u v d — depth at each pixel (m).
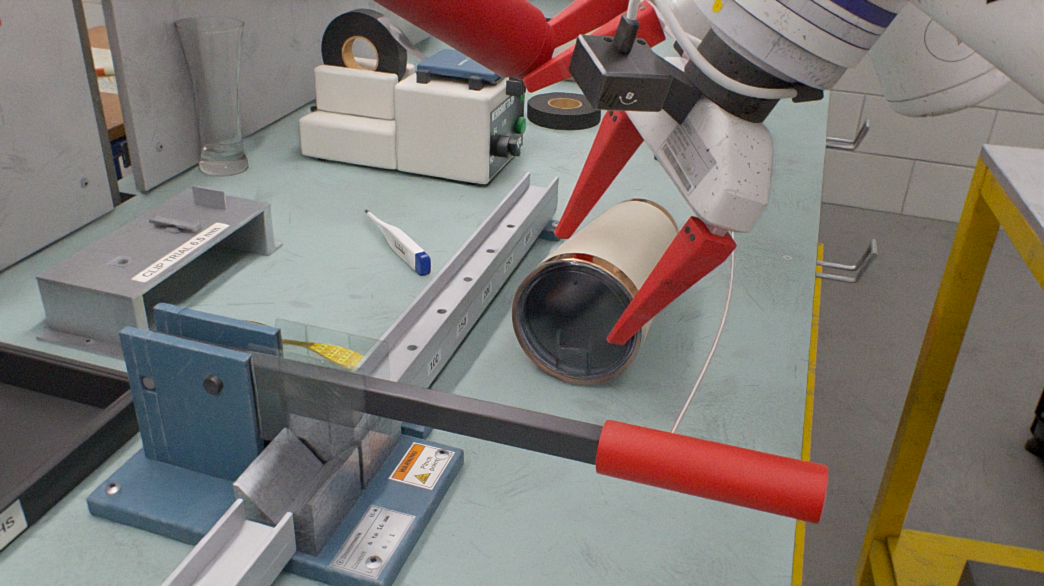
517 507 0.498
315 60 1.103
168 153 0.872
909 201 3.101
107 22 0.777
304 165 0.934
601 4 0.676
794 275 0.754
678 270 0.512
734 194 0.484
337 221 0.817
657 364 0.629
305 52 1.078
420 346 0.557
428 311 0.620
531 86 0.644
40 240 0.739
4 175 0.693
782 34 0.449
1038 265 0.945
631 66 0.471
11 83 0.684
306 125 0.925
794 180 0.945
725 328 0.675
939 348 1.271
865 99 2.995
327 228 0.803
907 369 2.271
